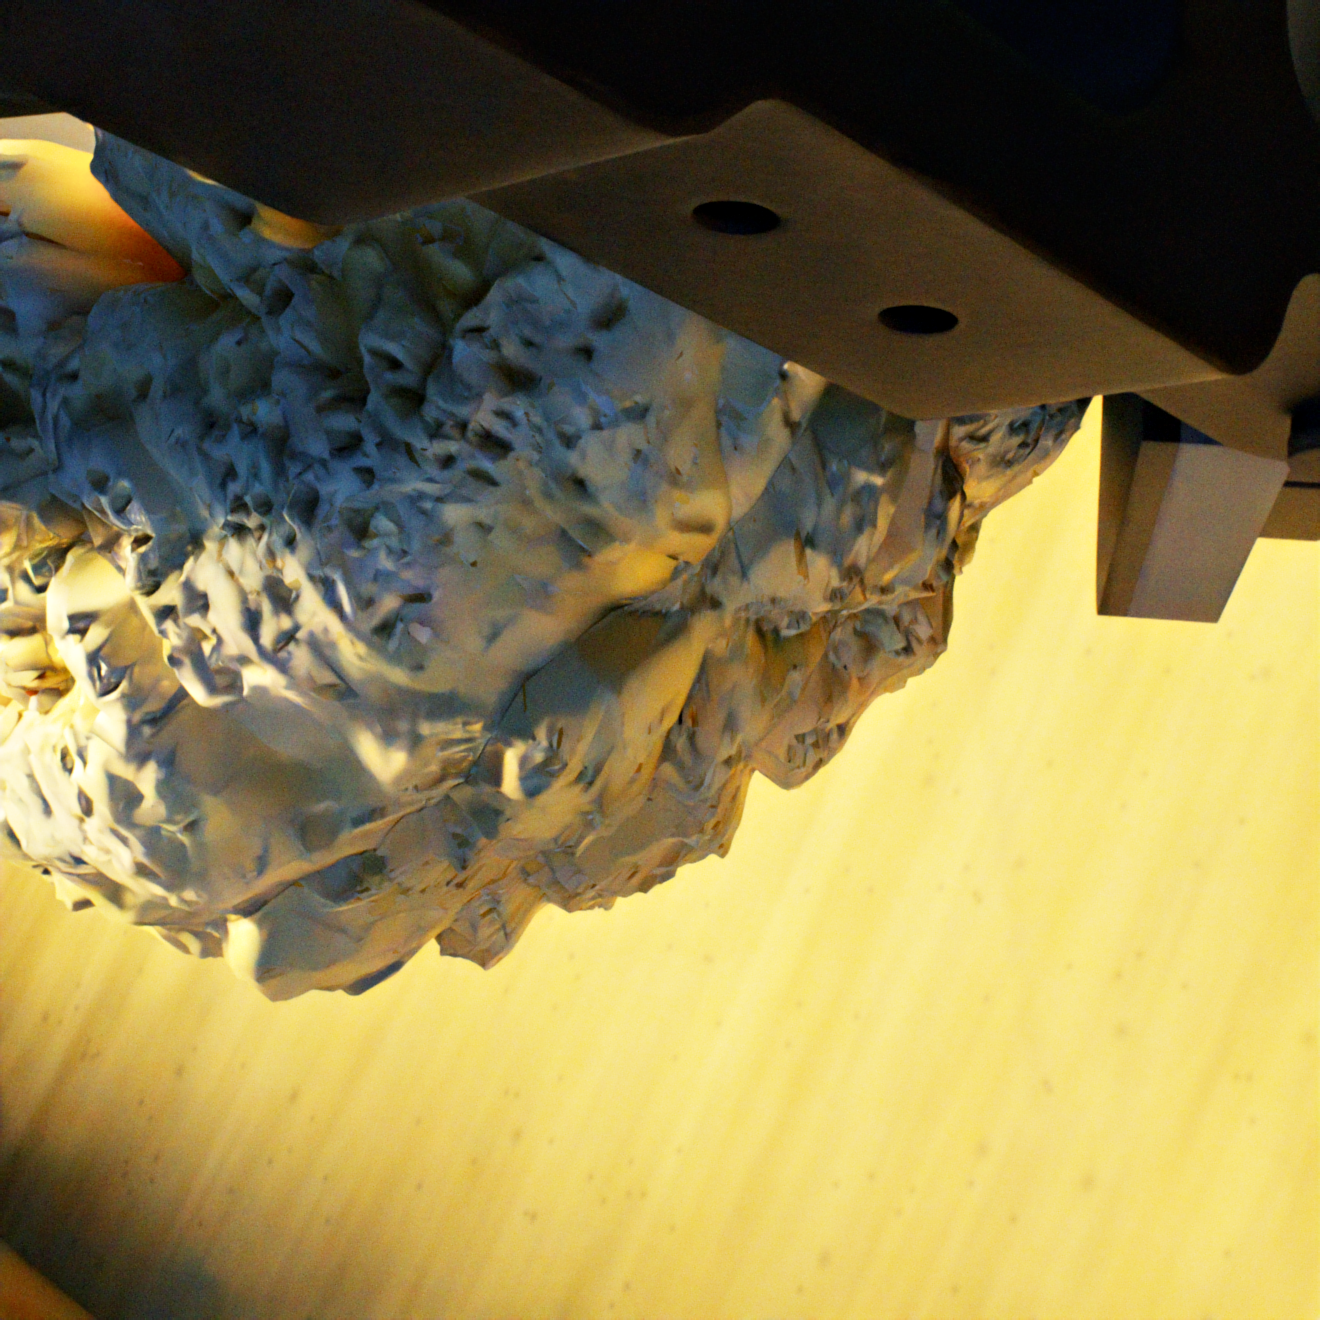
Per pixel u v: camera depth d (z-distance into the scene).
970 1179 0.237
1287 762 0.234
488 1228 0.273
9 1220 0.328
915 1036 0.248
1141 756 0.245
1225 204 0.077
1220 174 0.077
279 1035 0.309
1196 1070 0.226
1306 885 0.227
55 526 0.135
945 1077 0.243
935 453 0.132
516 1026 0.284
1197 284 0.075
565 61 0.055
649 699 0.127
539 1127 0.275
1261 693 0.239
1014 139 0.068
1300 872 0.228
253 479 0.124
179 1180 0.310
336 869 0.139
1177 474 0.110
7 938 0.356
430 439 0.120
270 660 0.127
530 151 0.058
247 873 0.135
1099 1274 0.224
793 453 0.123
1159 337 0.074
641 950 0.276
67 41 0.055
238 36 0.054
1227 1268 0.216
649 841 0.143
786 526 0.123
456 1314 0.271
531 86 0.055
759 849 0.272
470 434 0.120
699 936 0.272
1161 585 0.129
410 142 0.059
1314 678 0.236
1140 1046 0.231
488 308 0.119
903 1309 0.235
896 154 0.064
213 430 0.126
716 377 0.120
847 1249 0.242
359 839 0.137
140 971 0.333
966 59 0.067
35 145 0.155
